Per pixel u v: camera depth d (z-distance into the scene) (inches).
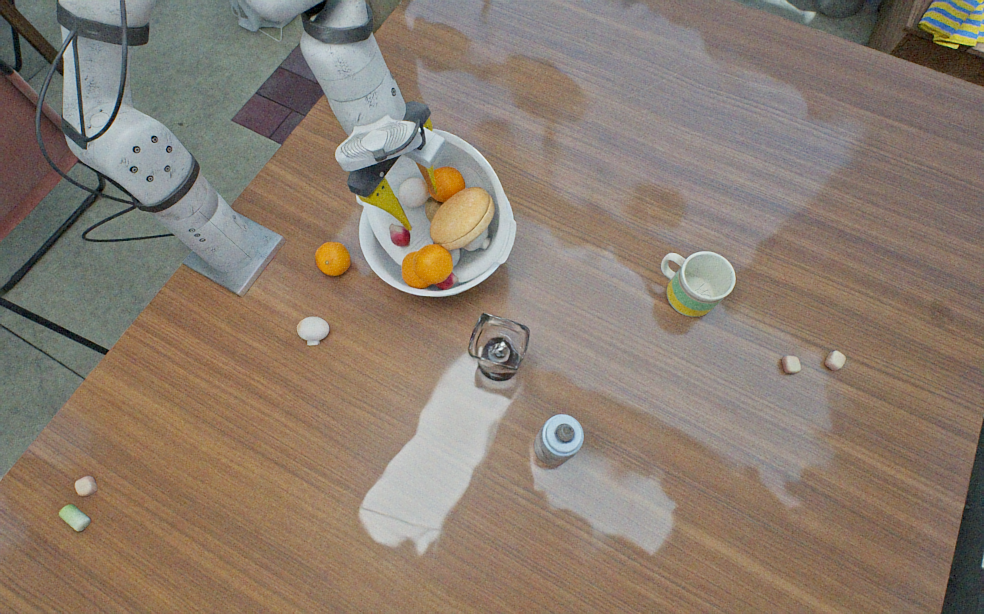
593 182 38.59
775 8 91.03
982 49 65.31
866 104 40.67
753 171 38.65
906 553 29.29
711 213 37.44
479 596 28.95
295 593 29.19
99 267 75.33
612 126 40.40
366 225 32.71
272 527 30.46
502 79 42.33
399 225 33.50
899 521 29.89
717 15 44.39
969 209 37.13
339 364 33.94
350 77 19.60
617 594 28.85
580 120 40.68
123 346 34.69
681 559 29.41
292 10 17.05
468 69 42.79
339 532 30.28
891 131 39.70
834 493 30.50
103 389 33.66
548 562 29.49
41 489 31.49
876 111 40.41
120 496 31.25
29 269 75.45
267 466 31.71
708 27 43.92
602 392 32.93
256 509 30.83
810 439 31.63
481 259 31.73
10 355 70.75
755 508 30.29
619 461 31.40
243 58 89.35
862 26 89.11
